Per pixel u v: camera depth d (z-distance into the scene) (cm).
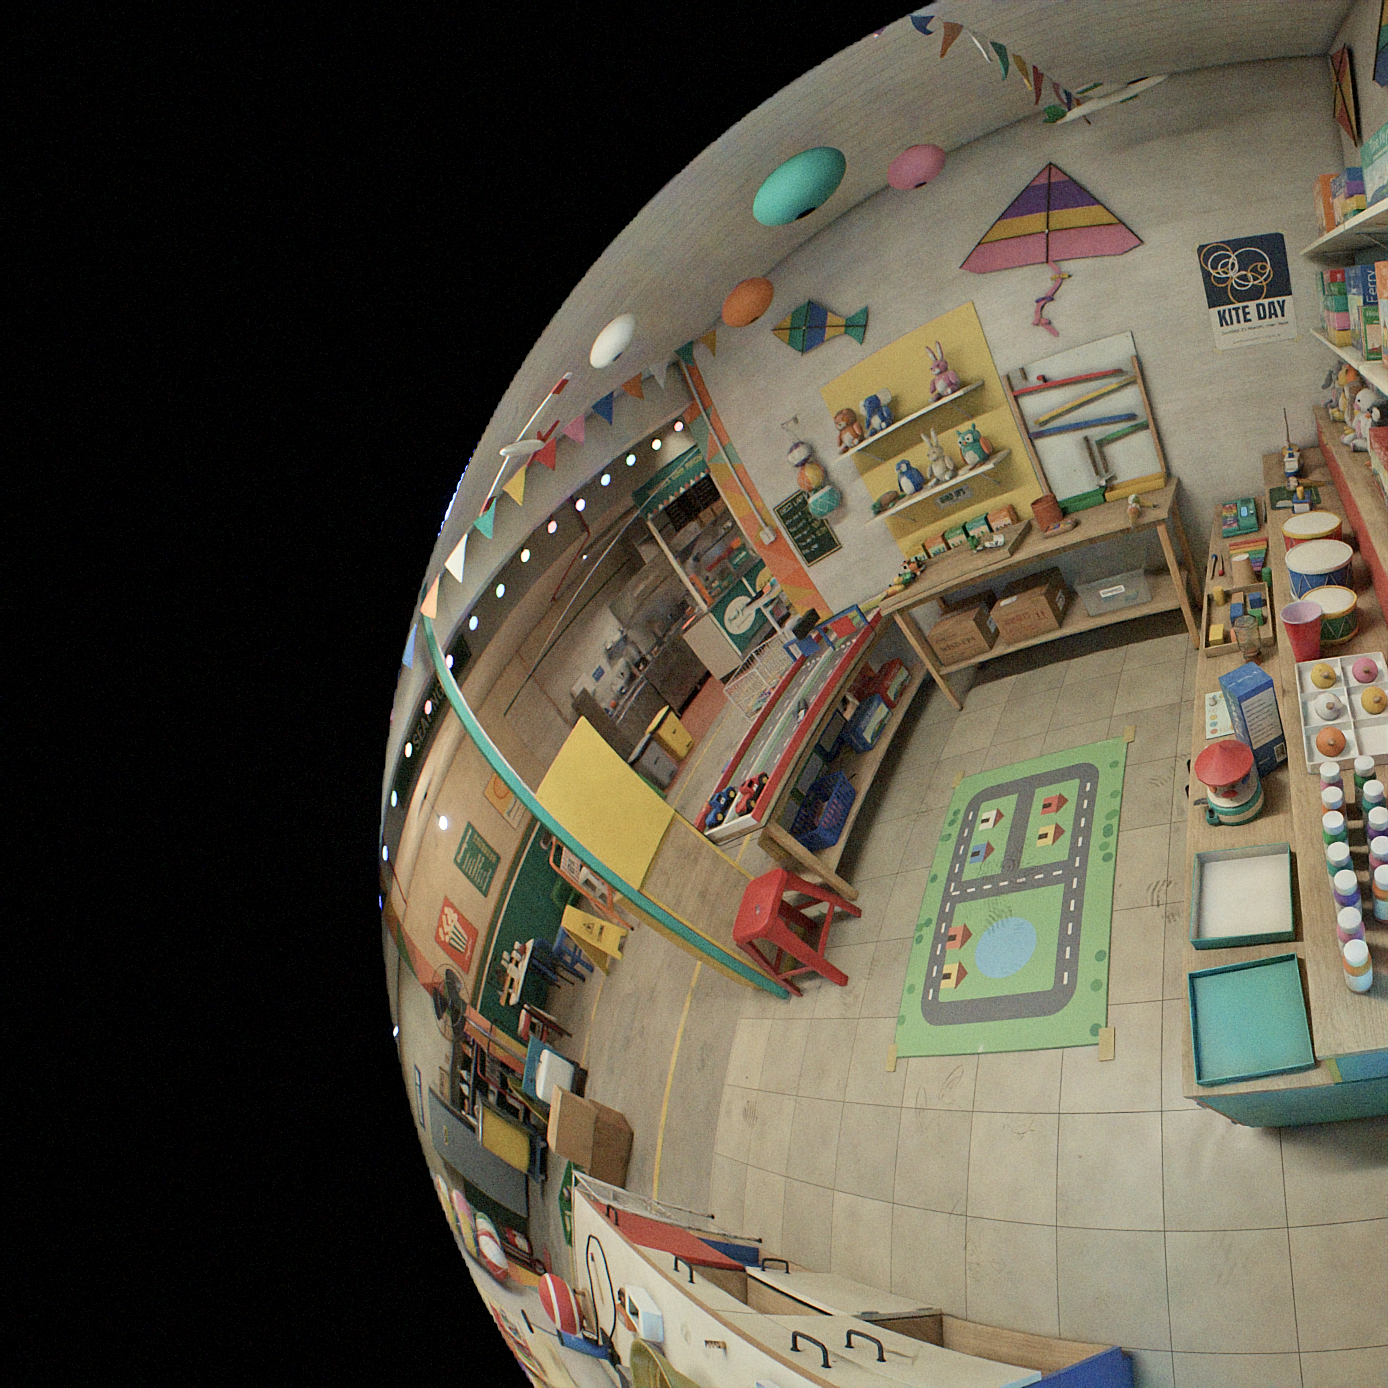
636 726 343.5
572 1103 98.9
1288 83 67.7
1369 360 96.8
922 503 197.4
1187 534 242.3
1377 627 124.1
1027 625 232.1
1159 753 217.5
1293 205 118.2
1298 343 170.3
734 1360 34.5
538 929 205.9
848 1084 153.3
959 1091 150.3
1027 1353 100.0
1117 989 164.7
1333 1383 100.5
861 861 211.3
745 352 94.0
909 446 171.9
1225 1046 96.2
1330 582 125.8
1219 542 202.7
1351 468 138.5
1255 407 193.4
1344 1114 124.8
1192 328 160.0
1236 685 110.2
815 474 156.2
